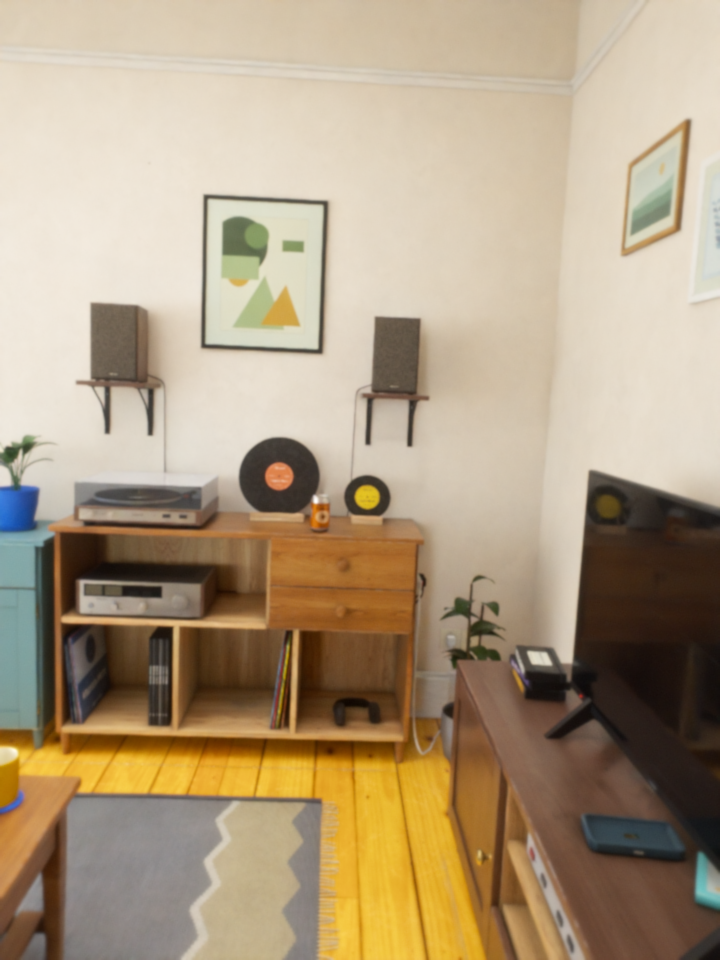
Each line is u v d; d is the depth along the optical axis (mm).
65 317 2661
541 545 2793
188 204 2624
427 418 2751
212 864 1935
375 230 2657
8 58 2531
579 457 2401
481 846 1627
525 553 2832
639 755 1310
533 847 1374
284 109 2593
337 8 2555
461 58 2590
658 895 1079
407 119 2611
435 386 2737
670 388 1766
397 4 2560
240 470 2626
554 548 2630
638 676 1327
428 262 2678
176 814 2151
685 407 1687
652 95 1939
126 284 2653
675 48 1813
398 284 2684
